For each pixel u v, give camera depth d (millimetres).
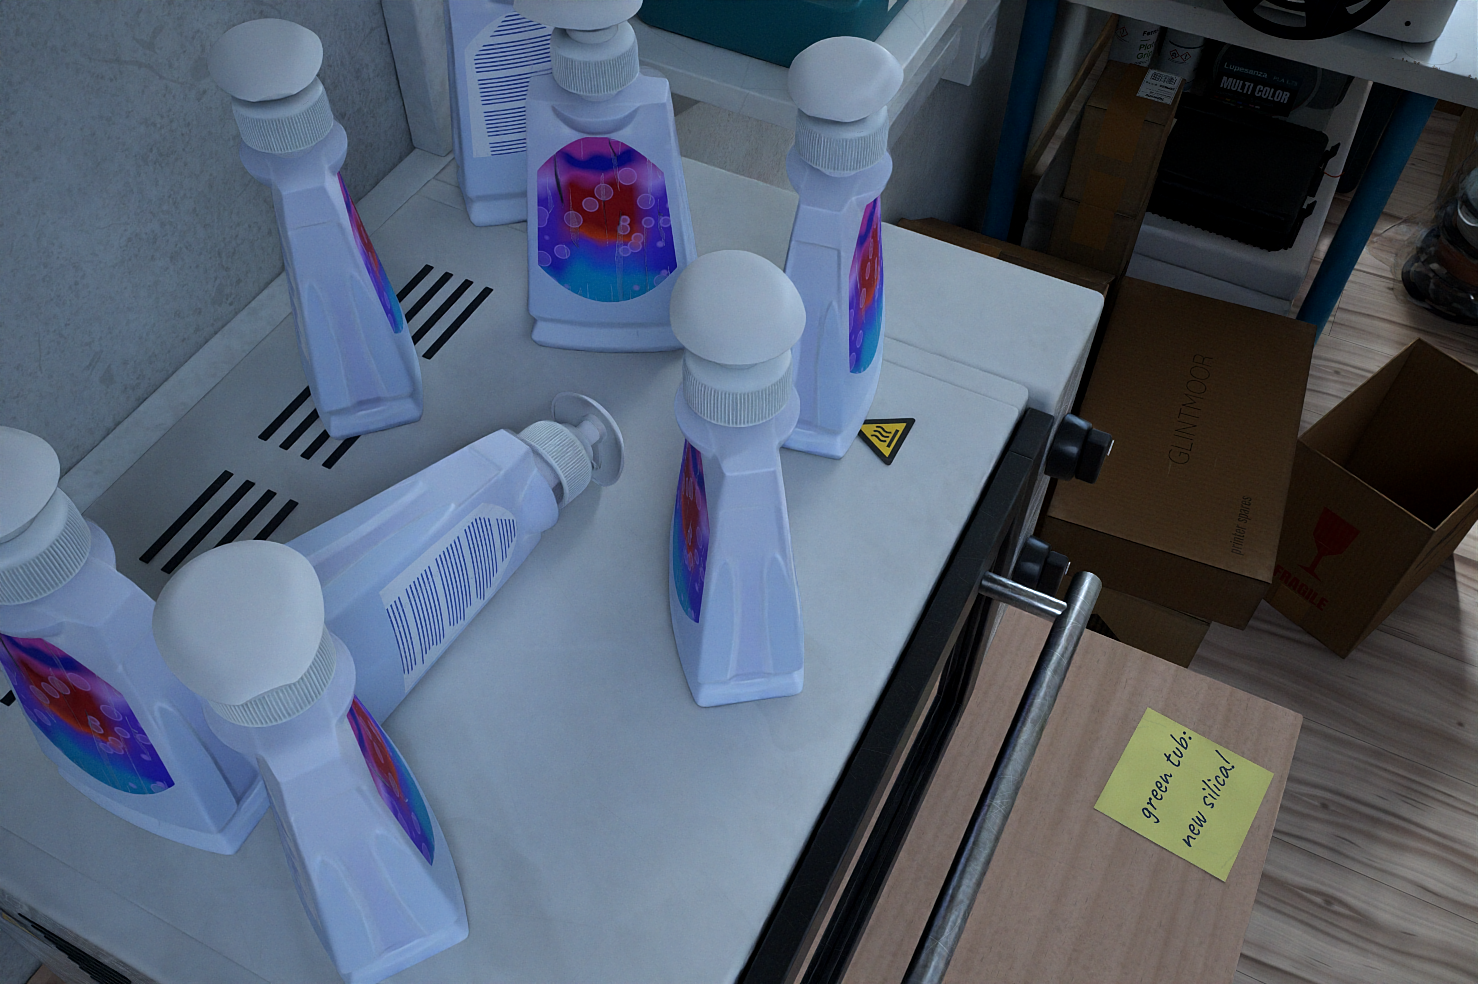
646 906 419
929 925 434
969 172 2031
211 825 409
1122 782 730
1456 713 1779
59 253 518
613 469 516
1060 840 709
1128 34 1960
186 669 290
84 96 502
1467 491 1869
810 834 443
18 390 525
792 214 632
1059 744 745
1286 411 1600
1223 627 1863
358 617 411
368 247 506
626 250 531
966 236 1693
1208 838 710
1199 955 671
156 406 585
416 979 404
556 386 560
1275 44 1502
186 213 572
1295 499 1742
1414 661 1830
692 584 431
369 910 373
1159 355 1659
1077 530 1499
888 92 426
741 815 439
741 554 404
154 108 535
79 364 548
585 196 514
